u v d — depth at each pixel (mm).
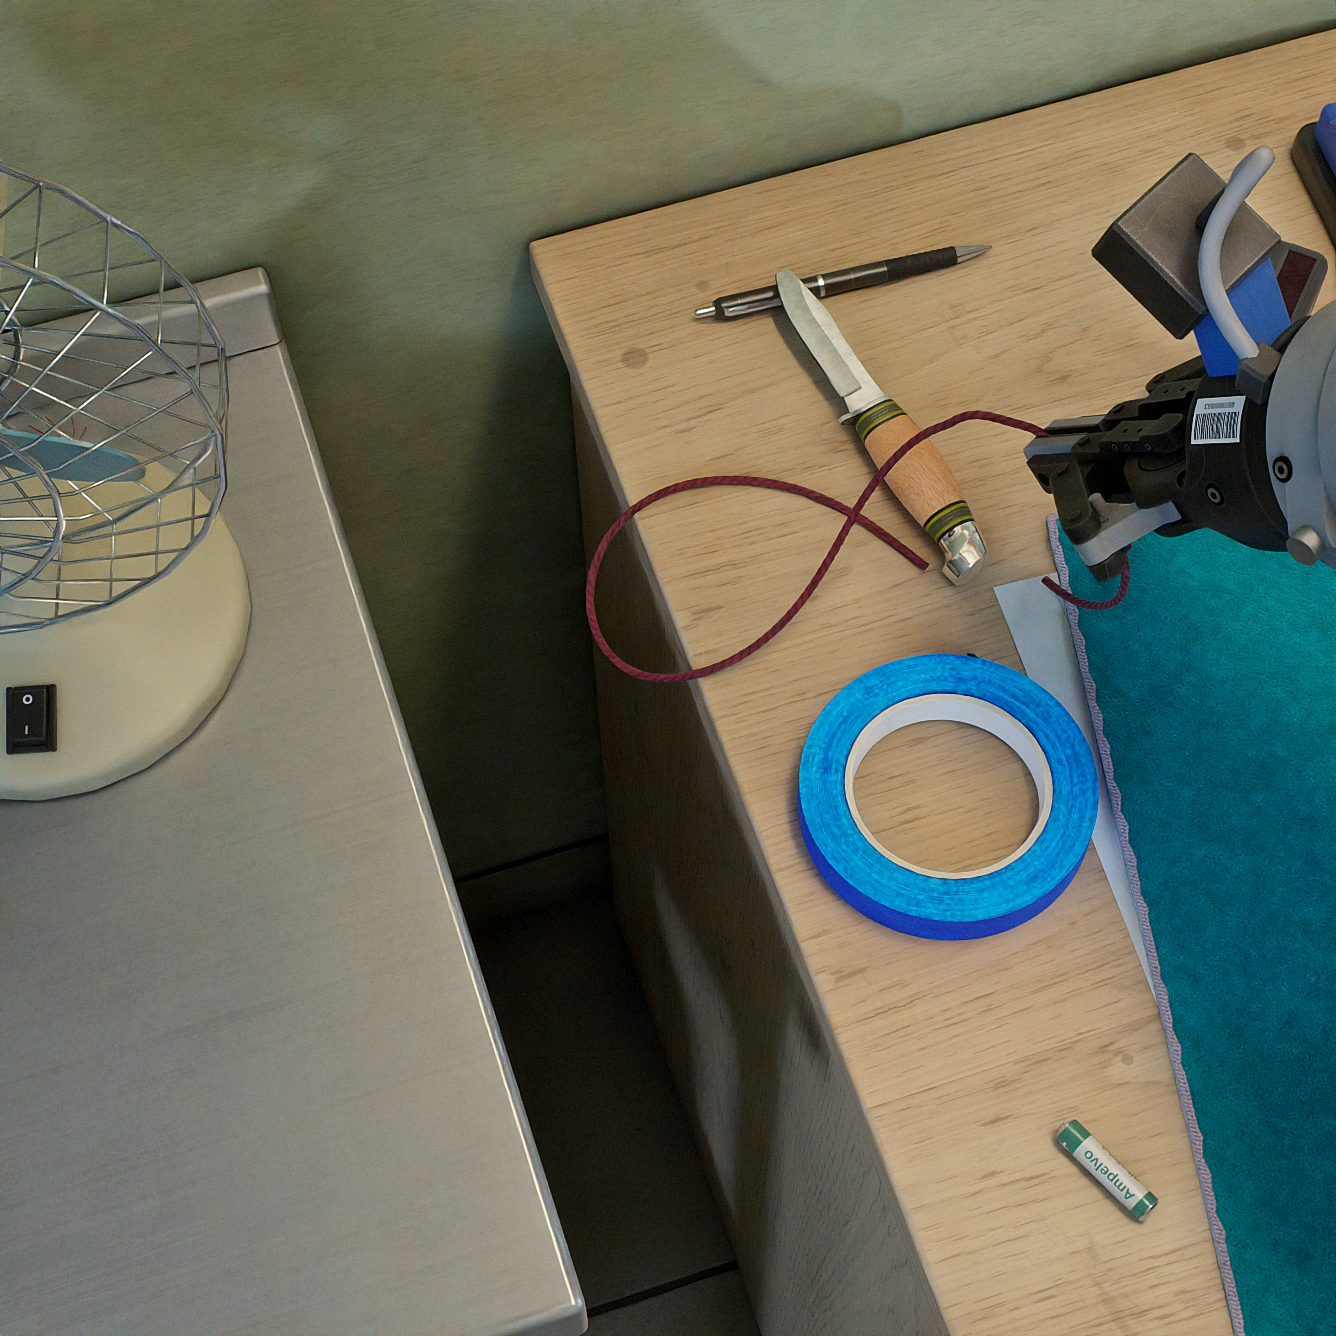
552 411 1204
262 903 925
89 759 938
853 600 979
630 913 1609
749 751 944
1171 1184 853
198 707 954
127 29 901
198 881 930
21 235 975
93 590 956
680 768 1158
